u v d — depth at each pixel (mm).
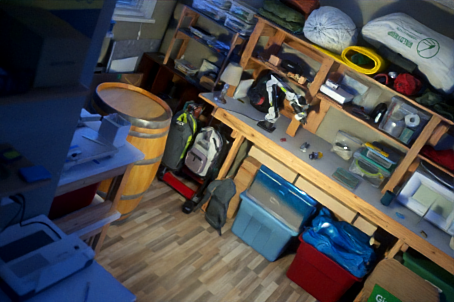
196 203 4322
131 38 4570
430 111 3450
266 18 3977
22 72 1294
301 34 4027
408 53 3504
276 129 4033
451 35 3672
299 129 4292
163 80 4888
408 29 3485
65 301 1726
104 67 4399
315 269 3828
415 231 3368
